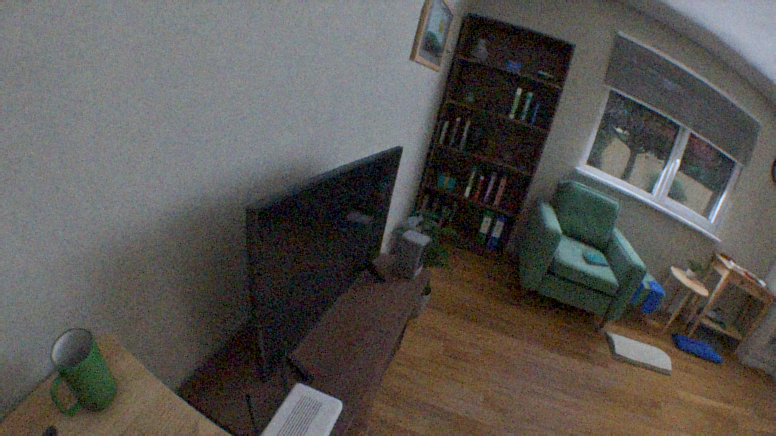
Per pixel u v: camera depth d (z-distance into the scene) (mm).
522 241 2536
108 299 394
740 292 2216
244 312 854
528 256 2072
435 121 2322
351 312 1023
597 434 1287
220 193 618
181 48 368
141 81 329
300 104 766
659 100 1887
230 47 467
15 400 184
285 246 580
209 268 658
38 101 173
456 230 2795
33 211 219
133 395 320
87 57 218
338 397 739
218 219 639
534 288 2064
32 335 236
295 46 638
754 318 2055
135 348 475
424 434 1186
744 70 1335
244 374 714
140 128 367
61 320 295
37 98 170
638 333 2170
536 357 1729
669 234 2330
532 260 1994
